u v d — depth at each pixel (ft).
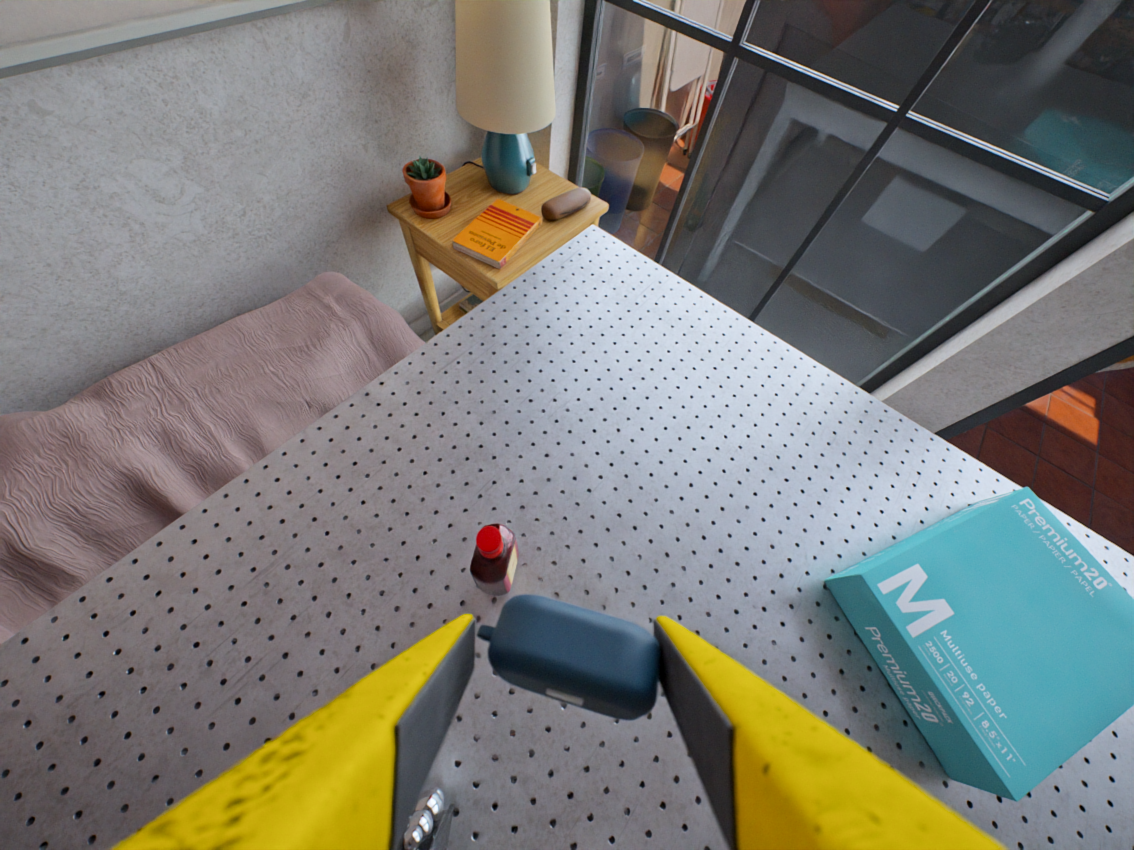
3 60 1.705
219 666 1.288
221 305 3.094
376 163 3.360
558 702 1.330
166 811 1.121
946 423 3.122
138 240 2.495
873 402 2.071
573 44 3.245
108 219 2.338
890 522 1.757
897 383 3.297
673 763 1.282
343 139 3.053
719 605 1.524
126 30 1.901
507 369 1.948
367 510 1.566
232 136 2.542
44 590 2.116
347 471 1.632
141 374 2.470
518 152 3.233
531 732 1.285
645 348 2.096
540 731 1.288
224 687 1.264
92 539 2.198
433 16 3.021
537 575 1.512
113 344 2.716
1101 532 4.666
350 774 0.209
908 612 1.379
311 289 2.992
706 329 2.203
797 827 0.185
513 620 0.414
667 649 0.404
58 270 2.306
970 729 1.229
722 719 0.264
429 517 1.576
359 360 2.948
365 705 0.269
